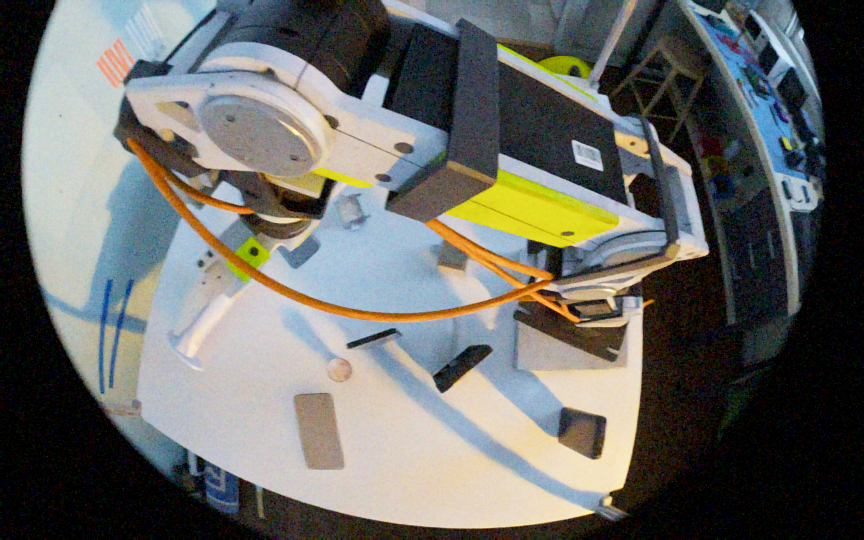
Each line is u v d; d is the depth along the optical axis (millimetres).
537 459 388
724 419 695
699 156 1449
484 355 351
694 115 1588
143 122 103
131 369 648
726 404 731
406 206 127
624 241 138
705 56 1679
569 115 142
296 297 142
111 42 588
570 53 2065
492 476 377
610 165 140
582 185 125
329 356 485
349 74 102
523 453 397
